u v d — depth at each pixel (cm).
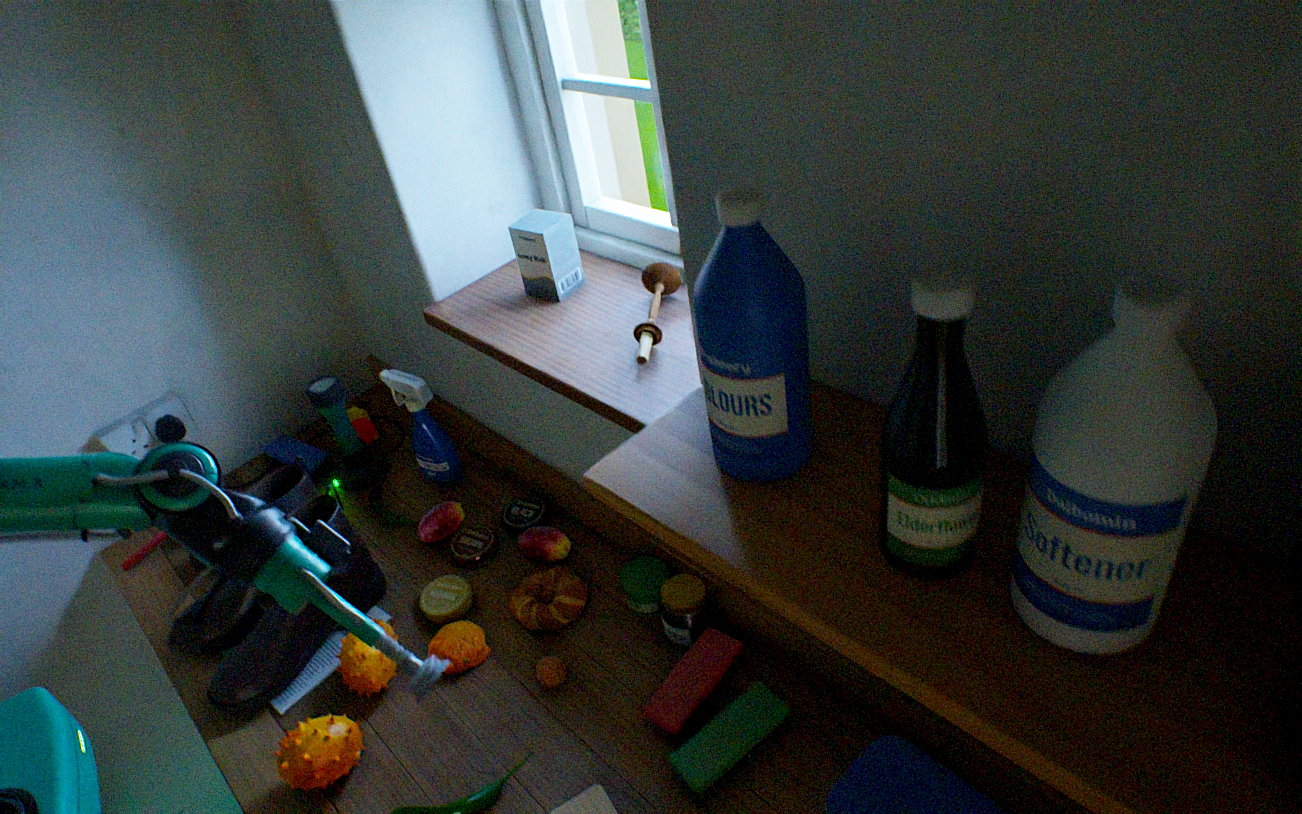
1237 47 41.2
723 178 72.8
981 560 57.4
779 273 58.2
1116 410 41.1
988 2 48.8
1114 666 49.4
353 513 146.5
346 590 122.2
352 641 111.9
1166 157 46.1
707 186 74.8
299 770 99.6
